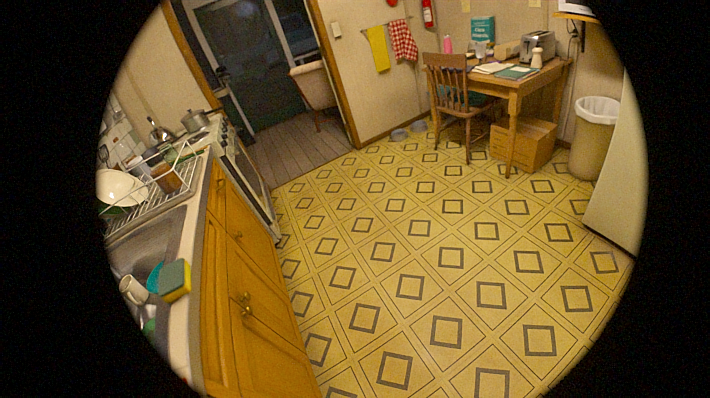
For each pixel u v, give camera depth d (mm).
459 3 2093
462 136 2401
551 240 1303
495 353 958
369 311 1260
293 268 1606
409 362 1021
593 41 1308
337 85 2258
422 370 982
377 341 1128
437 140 2252
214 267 704
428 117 2919
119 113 1332
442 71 1782
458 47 2384
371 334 1162
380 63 2307
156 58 1489
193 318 447
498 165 1929
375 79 2424
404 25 2232
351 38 2129
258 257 1190
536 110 1970
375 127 2678
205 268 644
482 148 2163
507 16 1775
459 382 908
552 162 1796
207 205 890
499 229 1461
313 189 2291
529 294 1114
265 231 1617
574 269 1135
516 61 1637
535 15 1578
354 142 2651
